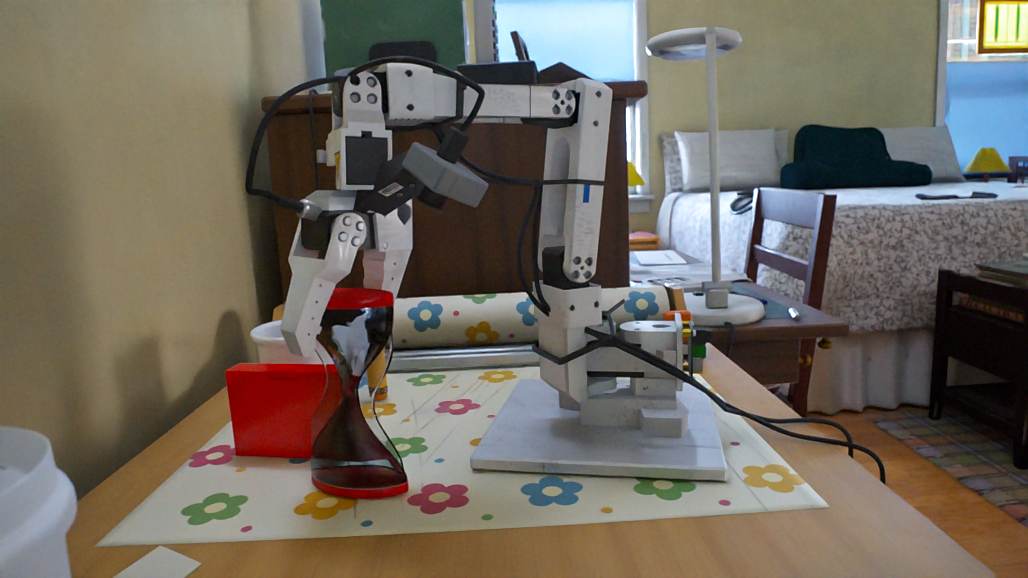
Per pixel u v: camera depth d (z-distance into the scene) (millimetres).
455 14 1128
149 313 601
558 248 480
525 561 343
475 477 443
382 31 1128
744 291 1158
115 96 560
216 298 745
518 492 419
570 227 456
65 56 494
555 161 485
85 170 515
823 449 460
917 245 2329
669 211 3954
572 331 468
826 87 4316
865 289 2363
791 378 928
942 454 2062
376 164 383
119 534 384
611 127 844
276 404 478
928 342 2419
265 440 484
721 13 4218
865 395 2469
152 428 595
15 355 429
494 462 447
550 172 485
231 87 813
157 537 379
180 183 672
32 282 449
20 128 443
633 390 497
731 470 435
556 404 546
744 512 381
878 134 3903
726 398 572
